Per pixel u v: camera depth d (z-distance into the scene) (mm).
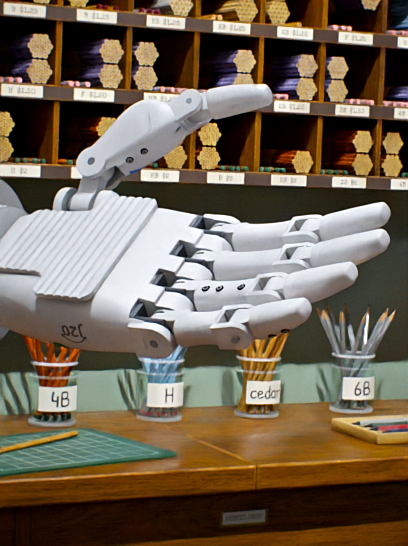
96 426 2189
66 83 2060
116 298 631
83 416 2268
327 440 2154
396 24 2352
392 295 2545
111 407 2331
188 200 2365
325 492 2048
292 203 2447
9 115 2023
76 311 633
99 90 2069
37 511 1865
